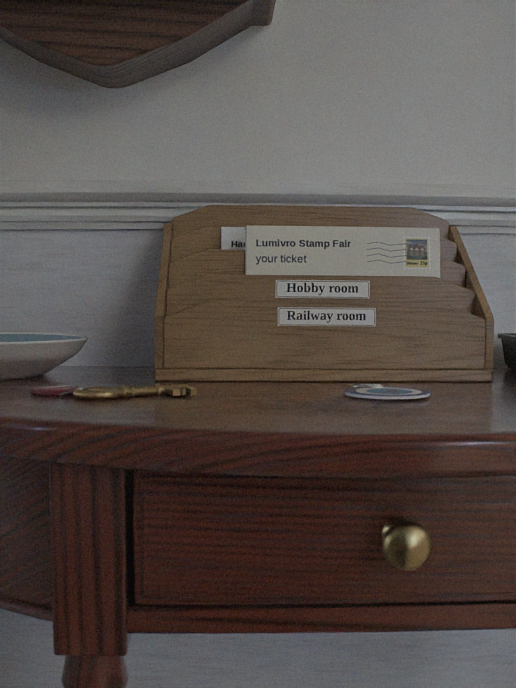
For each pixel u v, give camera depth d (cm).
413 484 52.8
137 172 87.6
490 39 87.8
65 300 88.1
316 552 52.9
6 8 77.0
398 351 72.8
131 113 87.2
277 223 84.3
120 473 52.1
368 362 72.8
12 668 90.2
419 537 50.0
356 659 91.2
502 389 68.0
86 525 52.3
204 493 52.5
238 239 80.7
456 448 47.3
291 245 78.0
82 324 88.3
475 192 86.4
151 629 53.3
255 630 53.5
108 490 52.2
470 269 78.8
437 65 87.8
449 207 87.3
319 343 72.6
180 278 78.2
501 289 89.3
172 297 75.2
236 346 72.4
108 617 52.6
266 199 86.2
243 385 70.0
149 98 87.2
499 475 47.9
